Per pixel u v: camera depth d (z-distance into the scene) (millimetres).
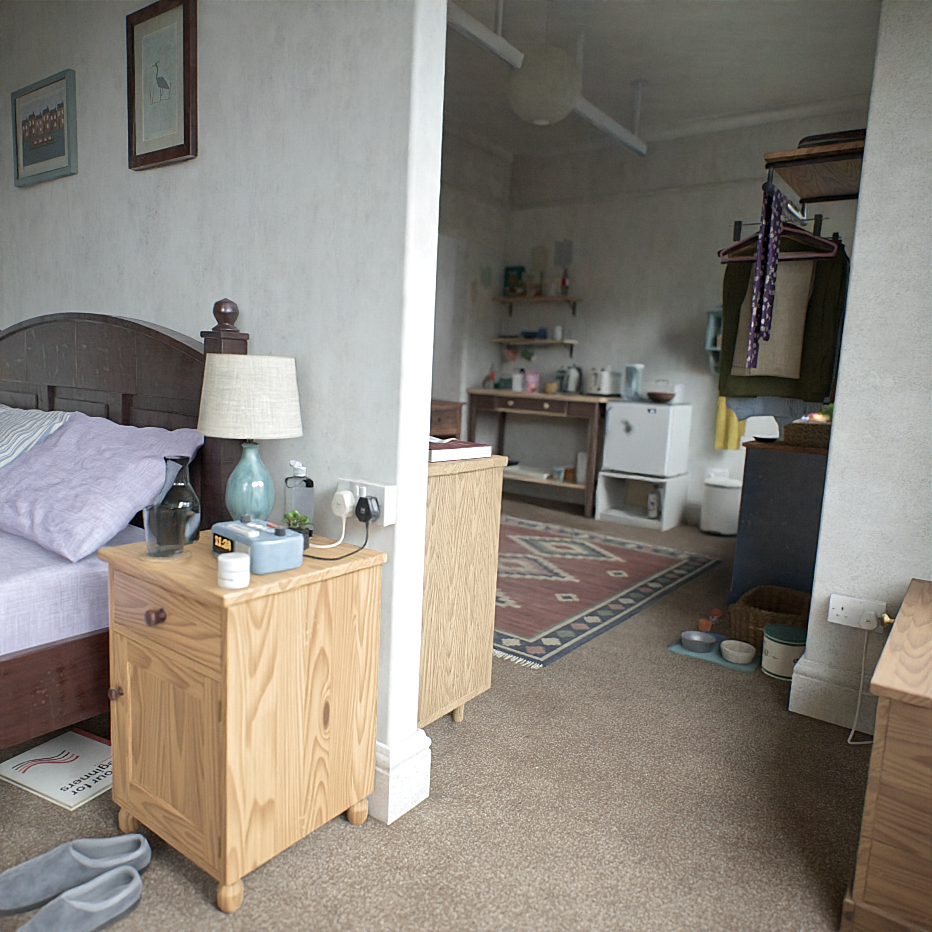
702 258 4942
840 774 1880
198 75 1803
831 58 3844
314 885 1388
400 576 1547
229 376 1465
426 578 1755
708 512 4710
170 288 1950
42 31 2255
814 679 2185
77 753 1778
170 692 1349
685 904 1386
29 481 1789
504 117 4982
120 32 1995
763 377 2732
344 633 1447
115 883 1335
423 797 1678
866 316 2043
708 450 5022
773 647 2474
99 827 1526
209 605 1246
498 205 5682
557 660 2535
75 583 1532
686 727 2093
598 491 5029
